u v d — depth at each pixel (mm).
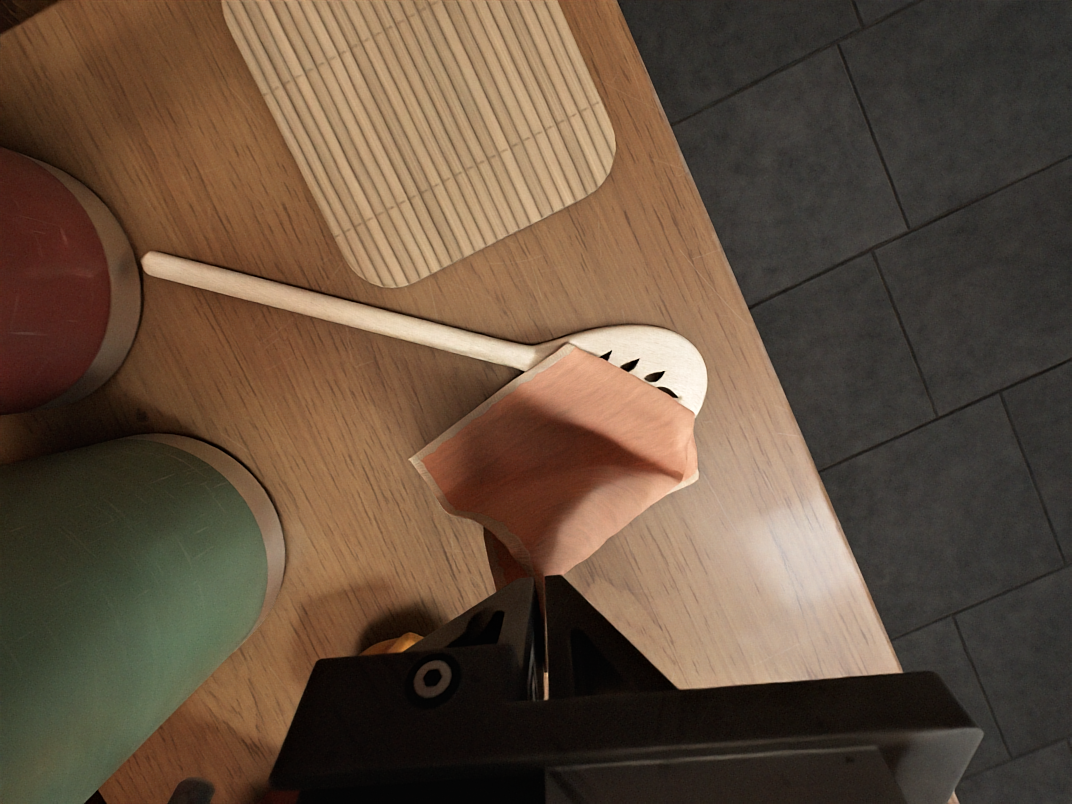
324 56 247
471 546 277
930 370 1112
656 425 248
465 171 252
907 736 58
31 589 149
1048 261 1083
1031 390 1113
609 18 246
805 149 1064
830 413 1126
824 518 272
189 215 259
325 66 248
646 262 259
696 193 255
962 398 1118
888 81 1048
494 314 263
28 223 206
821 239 1084
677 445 246
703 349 263
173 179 258
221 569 222
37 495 176
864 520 1152
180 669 196
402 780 63
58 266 216
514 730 64
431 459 270
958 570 1162
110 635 164
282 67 248
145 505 203
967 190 1069
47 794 143
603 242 258
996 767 1216
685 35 1044
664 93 1057
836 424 1129
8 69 253
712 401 266
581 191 252
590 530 159
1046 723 1201
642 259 258
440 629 97
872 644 280
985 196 1072
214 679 288
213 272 249
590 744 61
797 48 1043
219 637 221
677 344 254
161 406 271
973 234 1079
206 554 215
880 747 59
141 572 183
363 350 266
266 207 258
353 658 76
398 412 269
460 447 270
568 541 145
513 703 67
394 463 272
